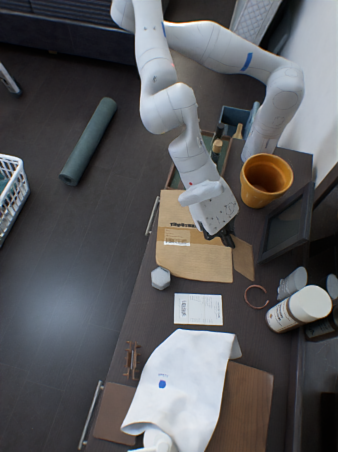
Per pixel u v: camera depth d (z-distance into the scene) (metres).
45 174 2.013
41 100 2.311
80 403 1.441
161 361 0.736
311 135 1.239
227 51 0.740
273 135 0.922
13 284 1.683
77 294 1.668
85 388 1.469
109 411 0.715
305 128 1.346
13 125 2.194
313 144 1.188
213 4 2.939
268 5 2.056
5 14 2.183
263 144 0.958
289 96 0.793
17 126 2.190
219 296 0.859
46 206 1.906
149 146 2.141
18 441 1.369
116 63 2.522
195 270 0.885
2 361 1.511
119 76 2.453
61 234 1.824
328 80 1.191
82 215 1.885
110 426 0.702
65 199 1.932
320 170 1.050
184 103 0.555
